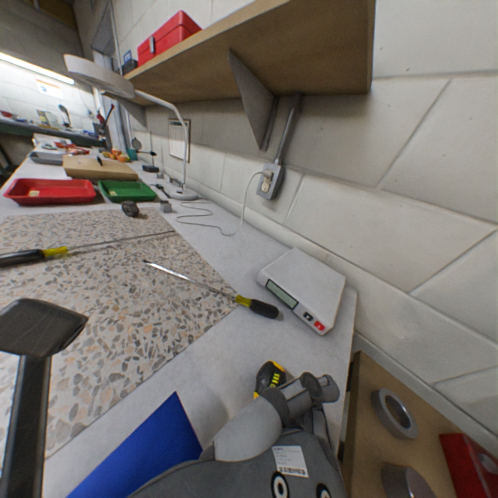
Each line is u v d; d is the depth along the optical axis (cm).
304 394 9.3
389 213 32.1
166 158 104.2
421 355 34.4
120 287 23.6
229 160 62.1
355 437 23.0
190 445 9.5
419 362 35.1
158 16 68.2
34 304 5.4
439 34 21.6
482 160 22.3
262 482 5.2
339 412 16.9
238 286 30.7
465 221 25.1
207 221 54.5
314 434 7.6
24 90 197.0
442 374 32.5
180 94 61.1
